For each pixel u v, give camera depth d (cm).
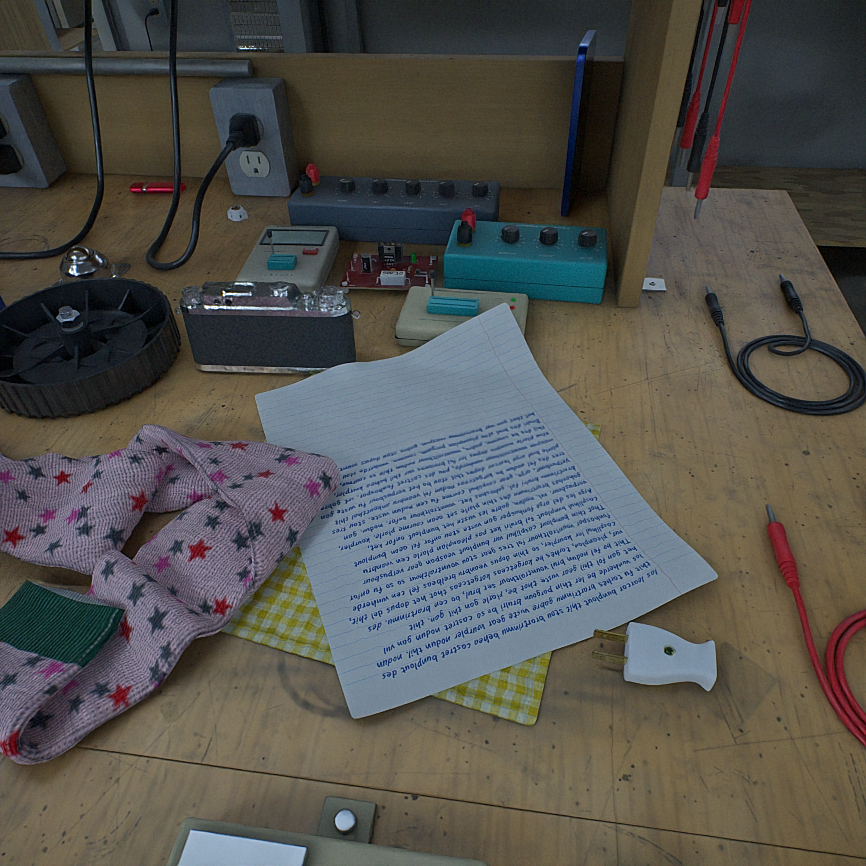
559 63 69.4
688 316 59.1
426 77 72.1
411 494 44.6
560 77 70.3
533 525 42.6
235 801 31.6
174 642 35.1
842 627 36.8
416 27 233.5
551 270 59.3
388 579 39.9
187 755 33.2
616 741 33.1
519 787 31.7
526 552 41.2
